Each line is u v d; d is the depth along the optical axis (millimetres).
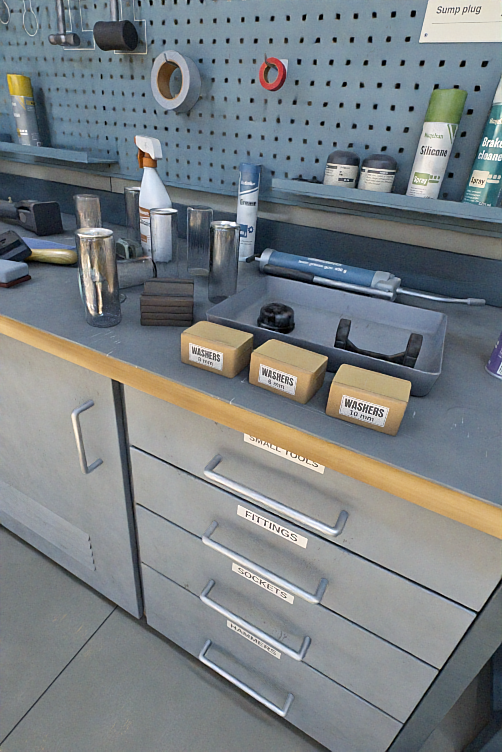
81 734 903
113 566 972
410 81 818
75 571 1109
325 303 810
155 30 1019
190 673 1021
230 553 640
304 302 826
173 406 615
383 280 858
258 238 1131
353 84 866
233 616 721
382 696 670
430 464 438
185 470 680
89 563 1033
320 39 861
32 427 870
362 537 541
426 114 771
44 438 864
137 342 631
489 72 756
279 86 889
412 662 598
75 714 933
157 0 986
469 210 762
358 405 476
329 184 886
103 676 1001
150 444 686
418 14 770
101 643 1064
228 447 594
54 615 1115
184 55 1011
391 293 828
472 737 954
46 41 1183
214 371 566
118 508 837
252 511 630
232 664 887
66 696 961
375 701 686
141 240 1029
